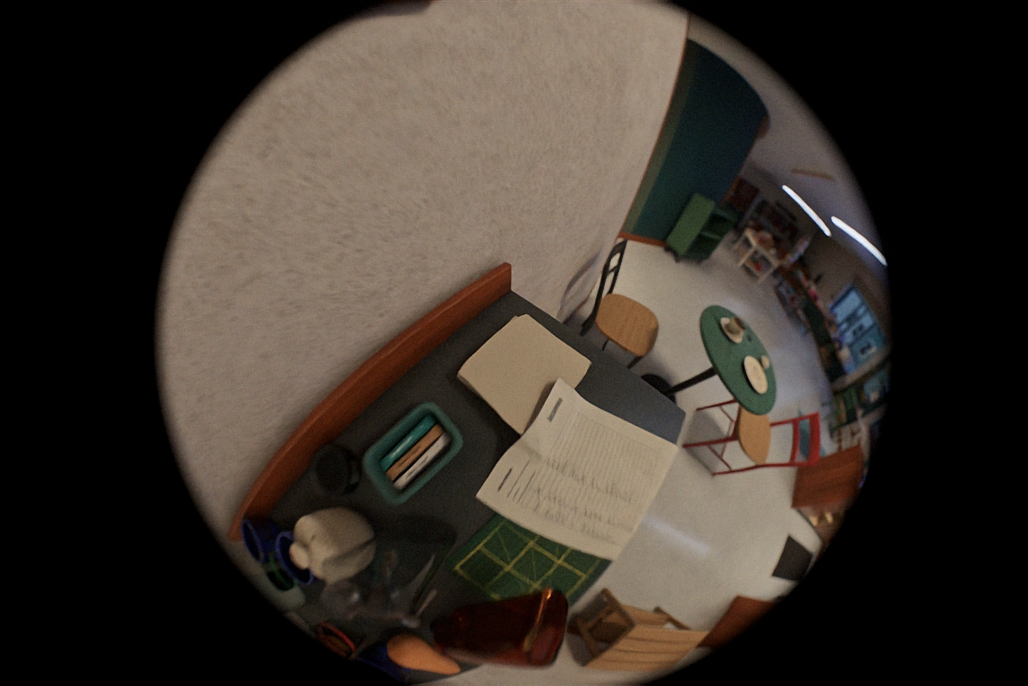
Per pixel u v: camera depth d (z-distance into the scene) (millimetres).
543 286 656
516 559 167
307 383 178
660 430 269
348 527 126
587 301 1693
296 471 165
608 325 976
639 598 471
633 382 316
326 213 113
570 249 639
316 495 166
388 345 250
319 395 203
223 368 65
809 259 2657
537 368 281
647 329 981
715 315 699
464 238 273
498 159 216
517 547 177
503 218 307
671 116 994
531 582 147
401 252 207
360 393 234
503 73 114
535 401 254
